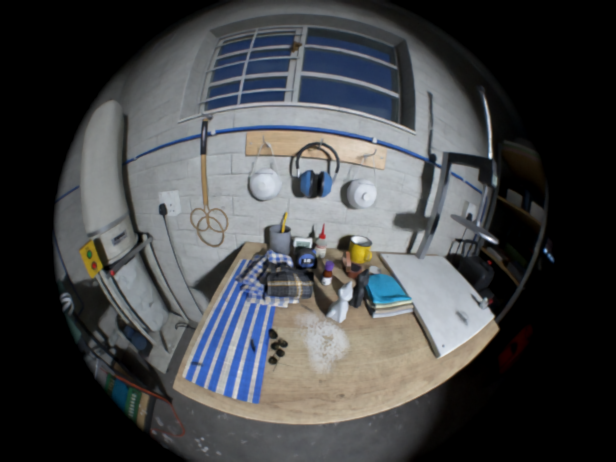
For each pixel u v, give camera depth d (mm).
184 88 310
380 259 606
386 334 296
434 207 495
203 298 866
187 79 287
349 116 428
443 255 703
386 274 515
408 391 151
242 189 556
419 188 537
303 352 262
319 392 183
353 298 373
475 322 231
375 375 206
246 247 604
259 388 179
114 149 229
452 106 305
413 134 431
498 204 476
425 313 320
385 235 643
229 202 578
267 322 319
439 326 269
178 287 837
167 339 725
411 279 462
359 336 298
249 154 480
